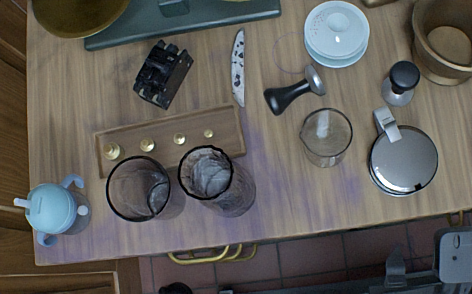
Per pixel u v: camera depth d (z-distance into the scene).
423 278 1.368
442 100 0.822
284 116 0.851
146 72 0.830
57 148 0.893
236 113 0.840
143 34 0.890
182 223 0.838
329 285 1.414
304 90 0.824
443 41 0.815
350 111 0.839
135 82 0.836
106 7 0.798
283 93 0.819
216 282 1.658
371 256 1.611
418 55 0.827
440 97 0.824
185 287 1.629
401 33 0.854
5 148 0.993
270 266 1.646
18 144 1.048
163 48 0.868
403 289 0.525
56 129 0.900
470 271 0.445
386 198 0.804
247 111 0.861
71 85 0.913
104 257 0.845
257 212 0.826
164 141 0.861
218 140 0.849
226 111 0.857
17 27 1.094
